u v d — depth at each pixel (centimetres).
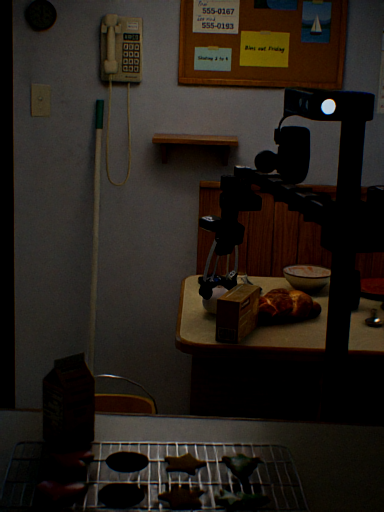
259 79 356.2
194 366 337.3
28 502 132.8
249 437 155.7
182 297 291.2
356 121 194.4
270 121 360.7
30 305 379.5
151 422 160.0
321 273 306.6
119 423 159.1
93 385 149.8
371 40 353.0
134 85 358.7
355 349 251.0
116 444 148.2
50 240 373.2
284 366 336.6
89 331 362.2
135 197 368.5
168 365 384.0
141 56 352.9
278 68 355.1
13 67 358.1
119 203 369.2
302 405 339.2
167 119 361.3
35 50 356.5
